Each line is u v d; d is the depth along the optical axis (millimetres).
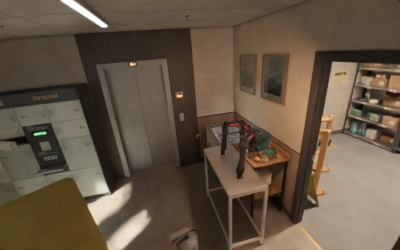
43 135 2544
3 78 2580
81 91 2607
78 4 1161
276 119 2431
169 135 3686
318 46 1651
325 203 2672
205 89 3413
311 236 2225
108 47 2786
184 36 3005
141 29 2735
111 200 3045
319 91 1752
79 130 2642
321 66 1658
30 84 2693
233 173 2083
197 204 2840
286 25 1983
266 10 2036
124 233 2450
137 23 2240
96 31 2584
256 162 2232
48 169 2633
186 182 3348
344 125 4637
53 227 1063
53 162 2709
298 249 2094
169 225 2521
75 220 1099
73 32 2498
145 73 3169
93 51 2754
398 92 3798
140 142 3582
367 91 4403
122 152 3415
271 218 2507
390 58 1147
